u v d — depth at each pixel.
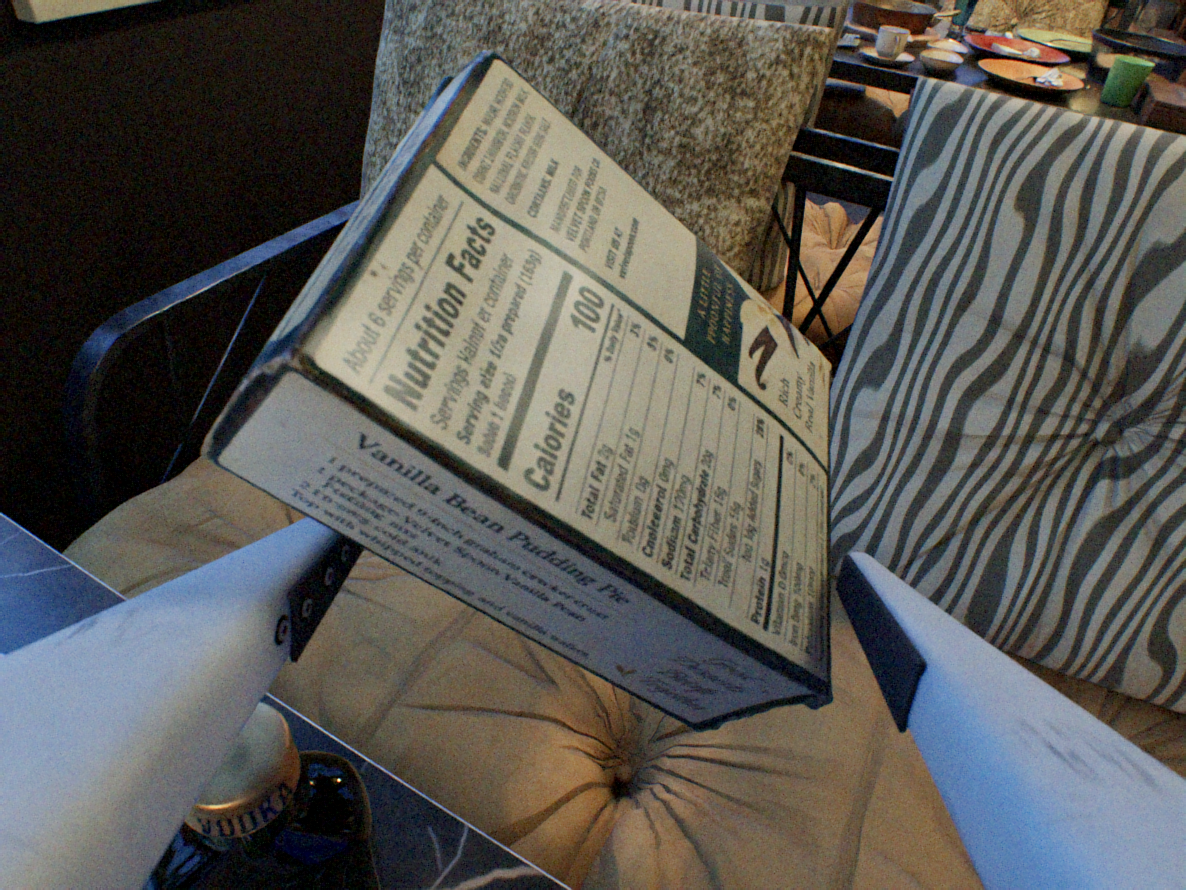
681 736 0.662
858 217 2.789
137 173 1.096
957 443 0.677
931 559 0.702
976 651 0.111
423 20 0.815
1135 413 0.633
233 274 0.863
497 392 0.110
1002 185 0.637
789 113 0.732
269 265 0.904
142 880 0.076
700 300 0.151
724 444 0.137
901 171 0.698
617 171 0.154
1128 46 1.486
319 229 0.966
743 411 0.145
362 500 0.110
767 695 0.138
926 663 0.109
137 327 0.776
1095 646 0.653
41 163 0.963
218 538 0.758
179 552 0.737
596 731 0.663
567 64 0.759
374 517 0.113
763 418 0.149
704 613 0.120
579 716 0.667
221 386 1.400
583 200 0.140
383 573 0.748
